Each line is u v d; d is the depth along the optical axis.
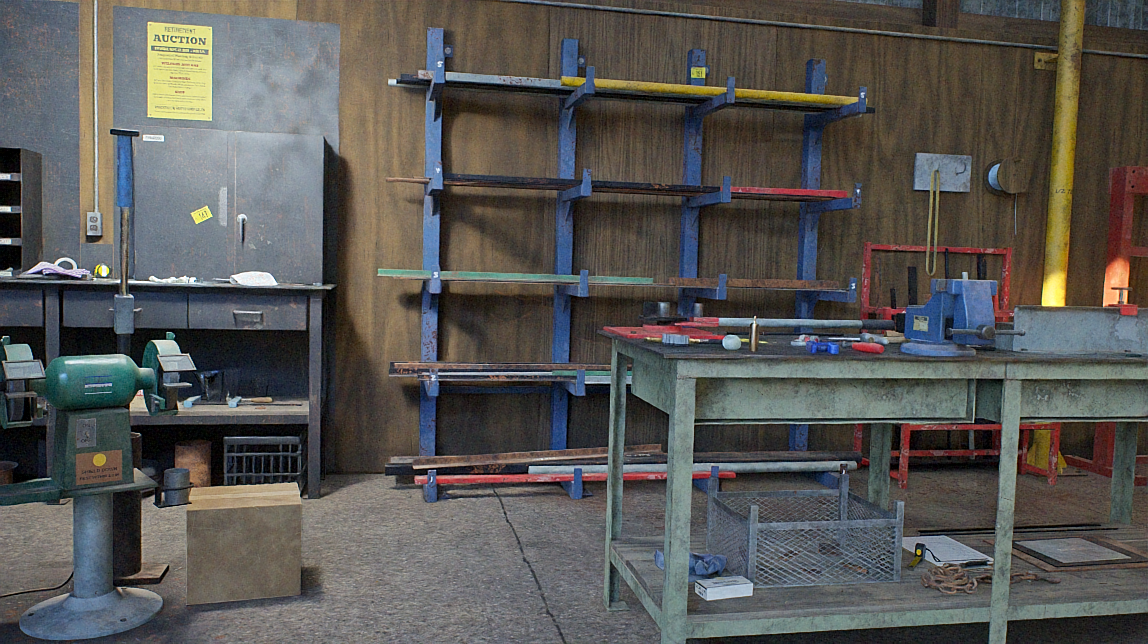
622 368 2.901
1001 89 5.149
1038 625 2.882
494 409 4.695
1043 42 5.181
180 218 4.062
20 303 3.809
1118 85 5.299
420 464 4.258
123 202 2.861
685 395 2.249
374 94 4.465
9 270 3.973
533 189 4.655
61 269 3.893
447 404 4.644
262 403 4.107
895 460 4.985
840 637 2.740
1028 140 5.206
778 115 4.892
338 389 4.530
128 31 4.221
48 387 2.589
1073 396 2.608
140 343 4.327
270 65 4.356
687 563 2.282
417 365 4.413
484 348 4.662
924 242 5.119
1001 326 2.646
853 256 5.038
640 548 2.829
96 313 3.872
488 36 4.555
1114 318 2.633
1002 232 5.214
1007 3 5.331
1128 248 4.995
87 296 3.859
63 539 3.431
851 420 2.483
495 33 4.561
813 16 4.892
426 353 4.527
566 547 3.521
